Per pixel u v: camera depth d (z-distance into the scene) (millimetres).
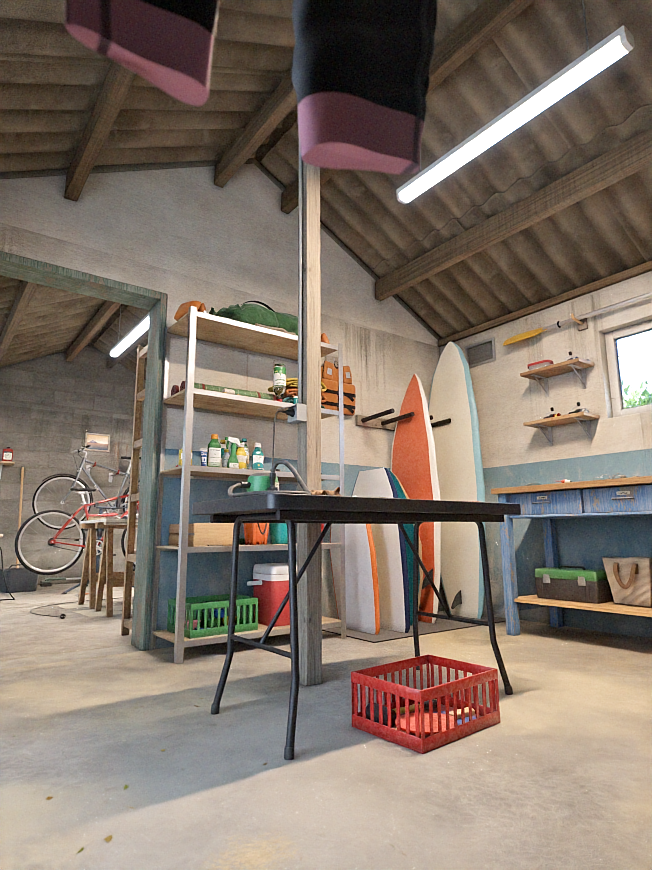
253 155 3802
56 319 5873
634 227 3317
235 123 3298
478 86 2957
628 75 2673
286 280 3917
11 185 2913
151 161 3338
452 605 3965
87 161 2768
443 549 4177
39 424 7086
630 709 1935
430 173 2739
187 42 255
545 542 3718
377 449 4198
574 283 3797
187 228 3504
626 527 3387
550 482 3830
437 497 3744
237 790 1346
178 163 3535
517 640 3171
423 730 1573
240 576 3362
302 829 1167
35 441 7029
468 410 4094
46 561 6900
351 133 297
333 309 4144
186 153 3454
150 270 3311
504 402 4208
